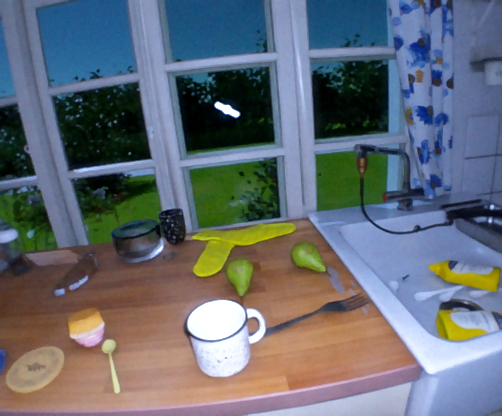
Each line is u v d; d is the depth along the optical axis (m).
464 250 0.882
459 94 0.923
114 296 0.619
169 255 0.791
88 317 0.458
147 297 0.607
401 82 0.804
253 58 0.804
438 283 0.784
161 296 0.607
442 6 0.755
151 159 0.953
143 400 0.366
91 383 0.394
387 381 0.377
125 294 0.624
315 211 0.961
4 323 0.535
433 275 0.822
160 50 0.773
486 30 0.863
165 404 0.359
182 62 0.790
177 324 0.517
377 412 0.416
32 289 0.664
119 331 0.507
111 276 0.705
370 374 0.373
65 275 0.691
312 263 0.633
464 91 0.922
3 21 0.722
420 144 0.826
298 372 0.393
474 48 0.876
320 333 0.462
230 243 0.808
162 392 0.378
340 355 0.413
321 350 0.427
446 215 0.752
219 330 0.464
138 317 0.544
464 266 0.748
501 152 0.996
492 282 0.667
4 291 0.660
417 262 0.872
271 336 0.468
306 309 0.524
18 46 0.749
